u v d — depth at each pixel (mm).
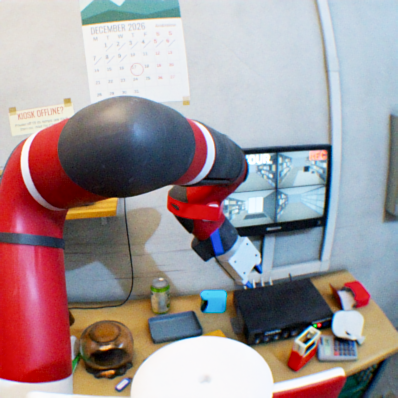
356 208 964
